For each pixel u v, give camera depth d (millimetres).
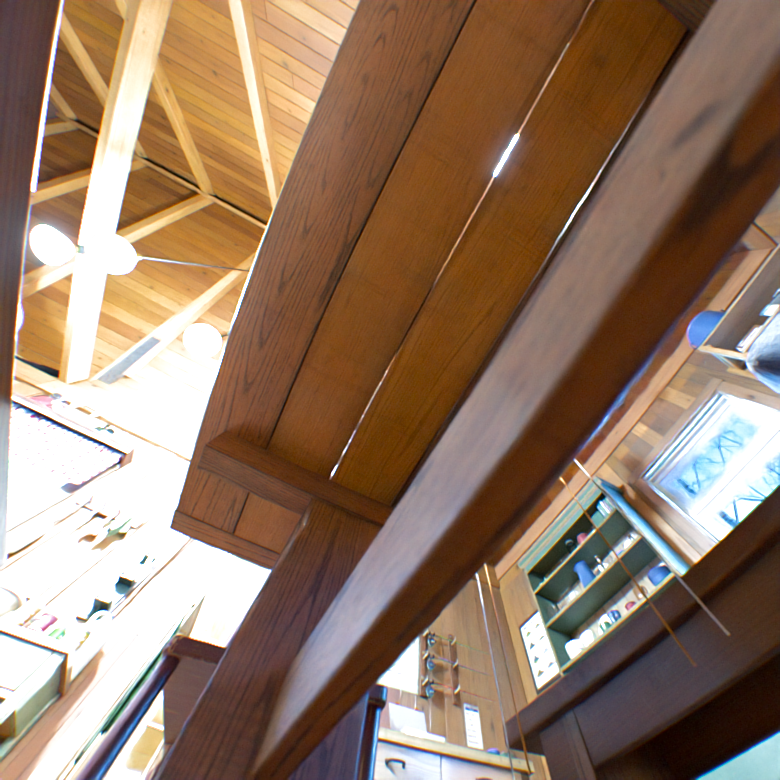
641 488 2177
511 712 1992
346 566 504
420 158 480
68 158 3706
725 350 1742
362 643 175
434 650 2141
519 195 499
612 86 447
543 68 440
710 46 133
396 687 1802
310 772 272
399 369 595
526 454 132
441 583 158
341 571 490
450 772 1255
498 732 1840
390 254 528
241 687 302
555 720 492
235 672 310
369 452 654
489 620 2629
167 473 2302
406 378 601
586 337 118
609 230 142
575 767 427
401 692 1792
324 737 215
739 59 106
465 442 184
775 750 858
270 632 361
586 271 145
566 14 417
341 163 480
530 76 443
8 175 232
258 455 620
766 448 1640
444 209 505
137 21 1678
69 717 1093
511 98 453
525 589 2725
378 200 499
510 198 501
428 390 610
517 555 3044
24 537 1439
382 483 680
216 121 3195
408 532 195
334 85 444
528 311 196
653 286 110
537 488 138
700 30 152
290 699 254
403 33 423
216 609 3247
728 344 1905
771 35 94
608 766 417
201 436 638
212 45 2488
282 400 613
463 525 145
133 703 382
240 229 4351
